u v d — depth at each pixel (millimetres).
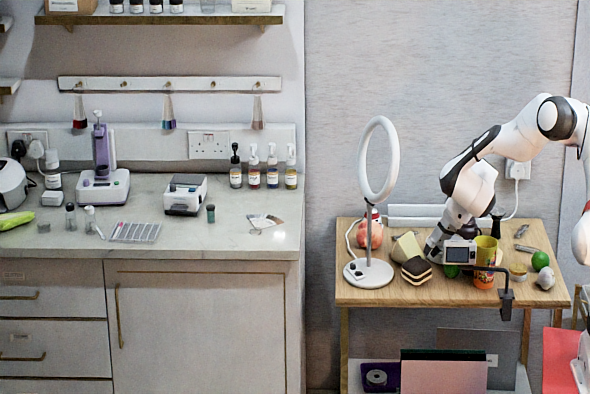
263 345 3258
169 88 3494
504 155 2932
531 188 3598
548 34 3406
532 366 3845
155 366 3303
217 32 3432
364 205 3649
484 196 3028
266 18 3250
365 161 3591
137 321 3248
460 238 3406
